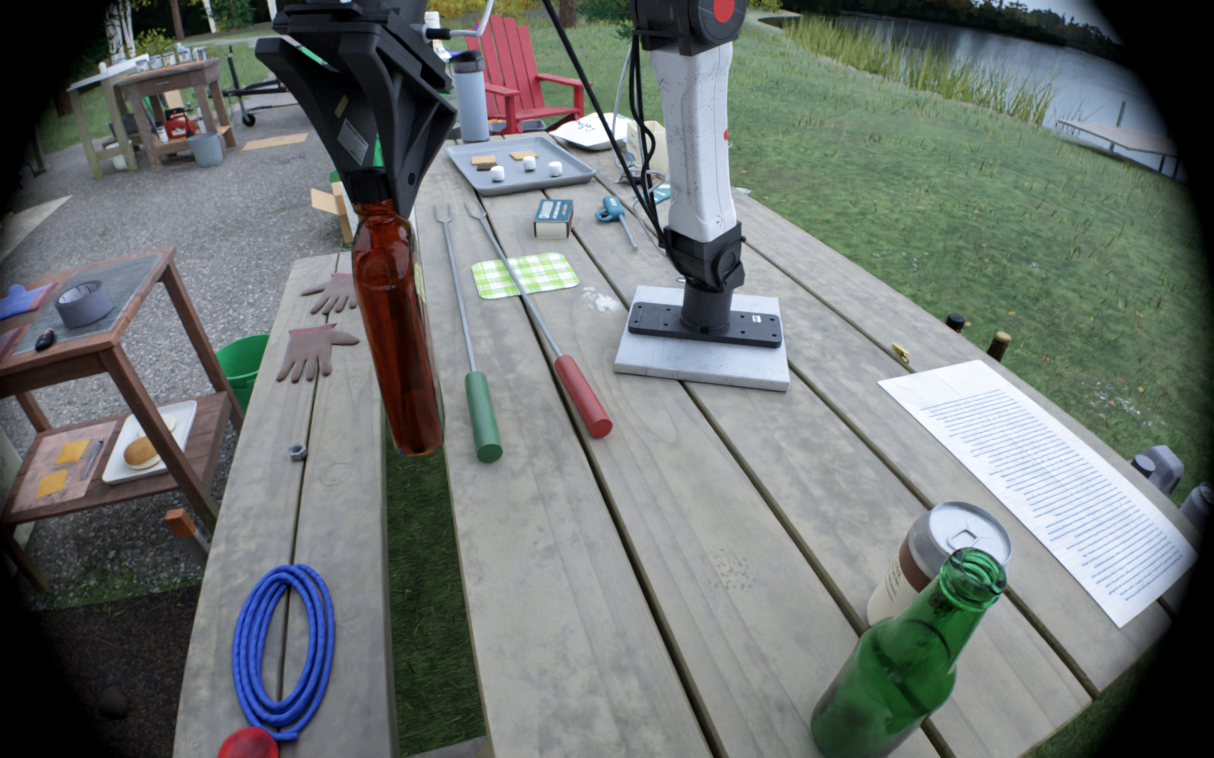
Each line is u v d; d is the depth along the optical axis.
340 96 0.327
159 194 3.784
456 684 1.077
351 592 0.765
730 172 3.838
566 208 1.036
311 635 0.690
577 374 0.624
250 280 2.542
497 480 0.529
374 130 0.367
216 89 4.564
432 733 0.997
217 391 1.465
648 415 0.606
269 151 4.628
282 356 1.245
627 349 0.683
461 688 1.070
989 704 0.350
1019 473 0.529
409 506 1.450
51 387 1.861
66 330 0.938
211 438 1.312
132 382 0.979
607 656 0.392
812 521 0.489
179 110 5.249
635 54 0.498
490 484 0.525
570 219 1.030
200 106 4.264
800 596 0.429
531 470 0.540
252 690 0.634
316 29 0.266
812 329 0.752
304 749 0.590
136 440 1.238
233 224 3.169
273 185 3.778
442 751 0.631
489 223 1.108
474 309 0.795
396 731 0.640
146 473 1.186
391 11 0.265
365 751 0.594
